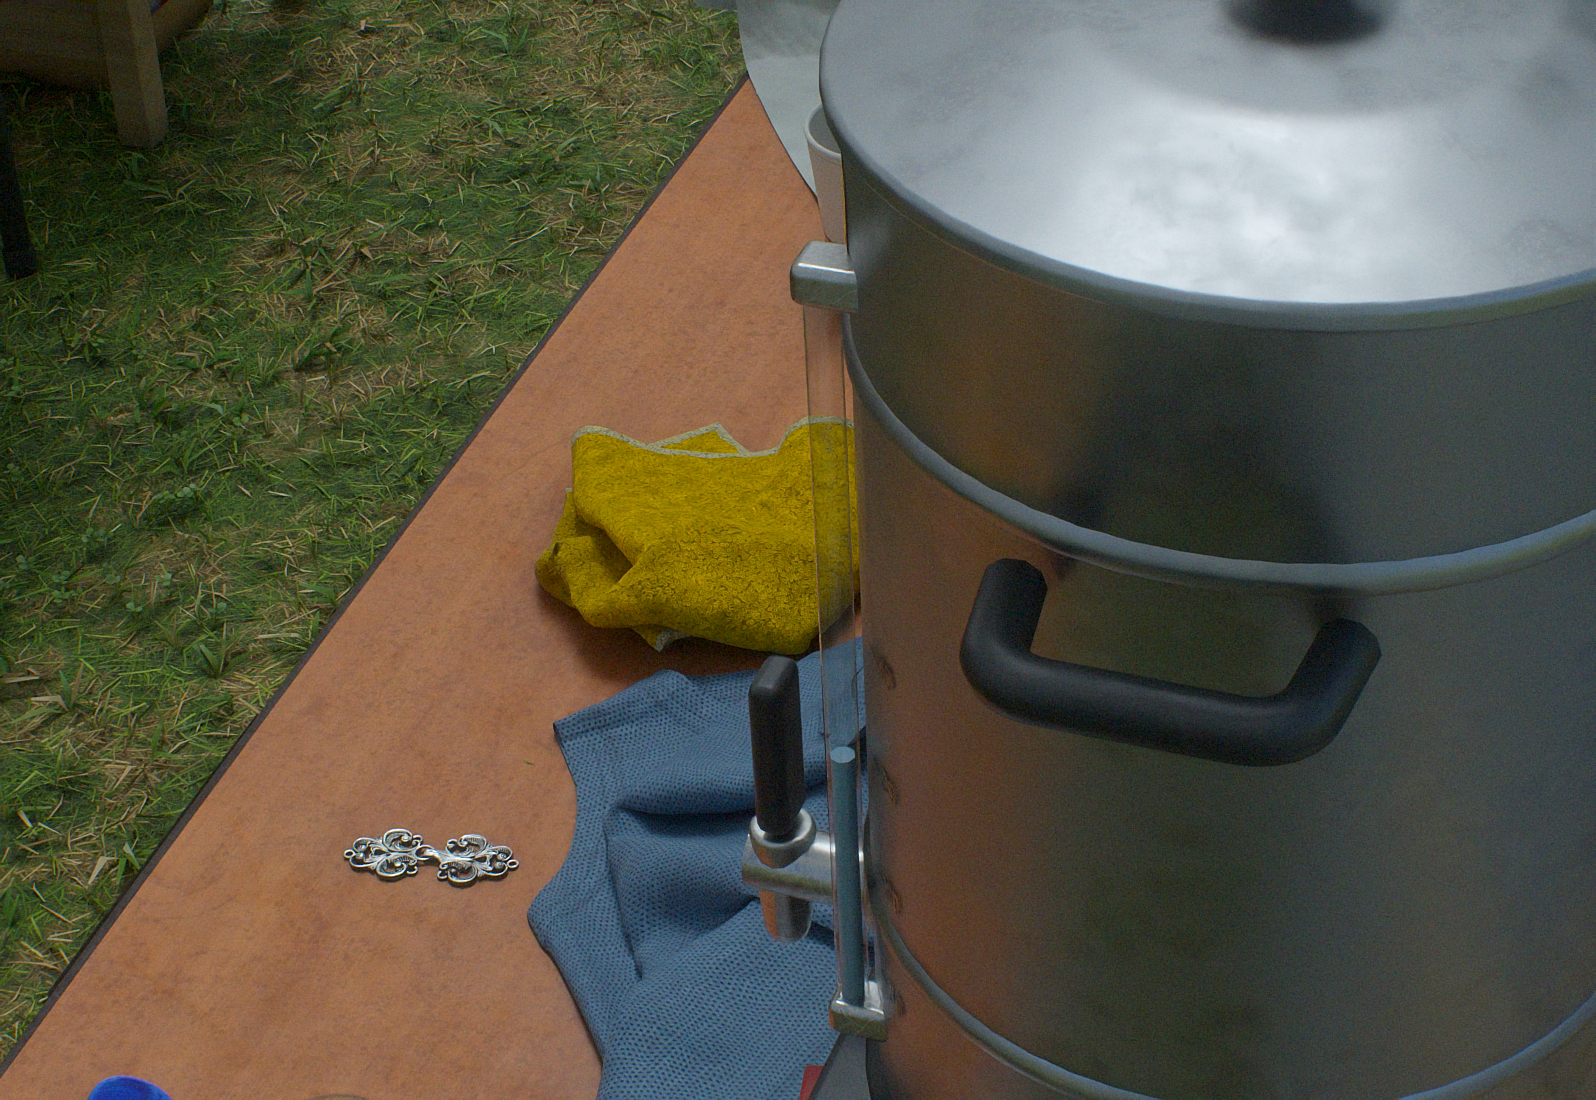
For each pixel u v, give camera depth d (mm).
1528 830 797
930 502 783
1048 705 722
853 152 747
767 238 1751
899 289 758
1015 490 753
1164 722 714
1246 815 779
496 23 3558
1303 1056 826
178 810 2508
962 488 764
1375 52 739
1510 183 707
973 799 825
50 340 3084
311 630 2699
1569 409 718
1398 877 791
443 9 3592
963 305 736
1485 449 716
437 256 3169
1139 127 724
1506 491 725
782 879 994
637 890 1312
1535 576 744
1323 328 686
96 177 3333
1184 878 796
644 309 1700
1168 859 794
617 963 1307
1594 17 758
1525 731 774
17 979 2381
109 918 1348
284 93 3455
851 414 1614
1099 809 794
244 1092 1261
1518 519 731
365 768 1415
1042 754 795
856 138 748
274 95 3453
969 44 764
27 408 2992
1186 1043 830
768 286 1713
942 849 849
